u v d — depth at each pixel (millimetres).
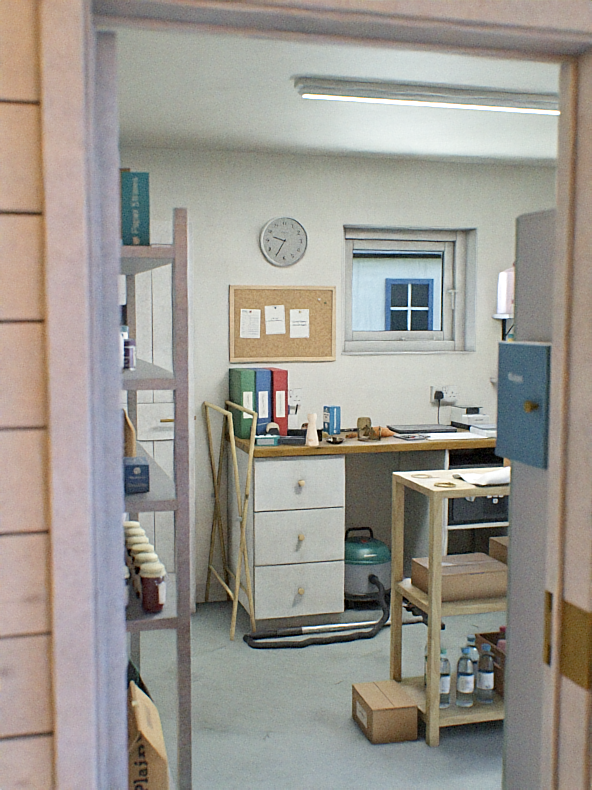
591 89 1582
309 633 4514
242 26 1453
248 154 4860
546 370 1872
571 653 1679
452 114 3922
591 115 1583
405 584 3593
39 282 1330
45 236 1313
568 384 1668
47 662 1380
